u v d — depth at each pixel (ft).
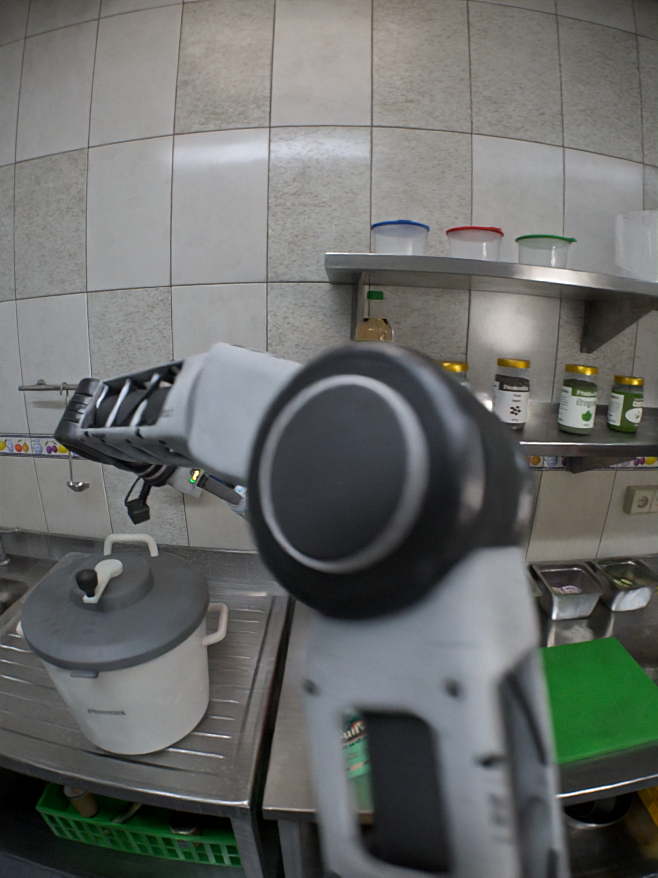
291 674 2.816
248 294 3.403
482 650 0.388
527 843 0.387
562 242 2.567
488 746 0.351
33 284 3.387
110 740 1.959
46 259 3.328
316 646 0.489
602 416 3.497
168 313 3.452
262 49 2.844
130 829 2.699
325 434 0.505
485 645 0.391
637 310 2.669
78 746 2.043
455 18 2.719
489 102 2.921
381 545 0.436
